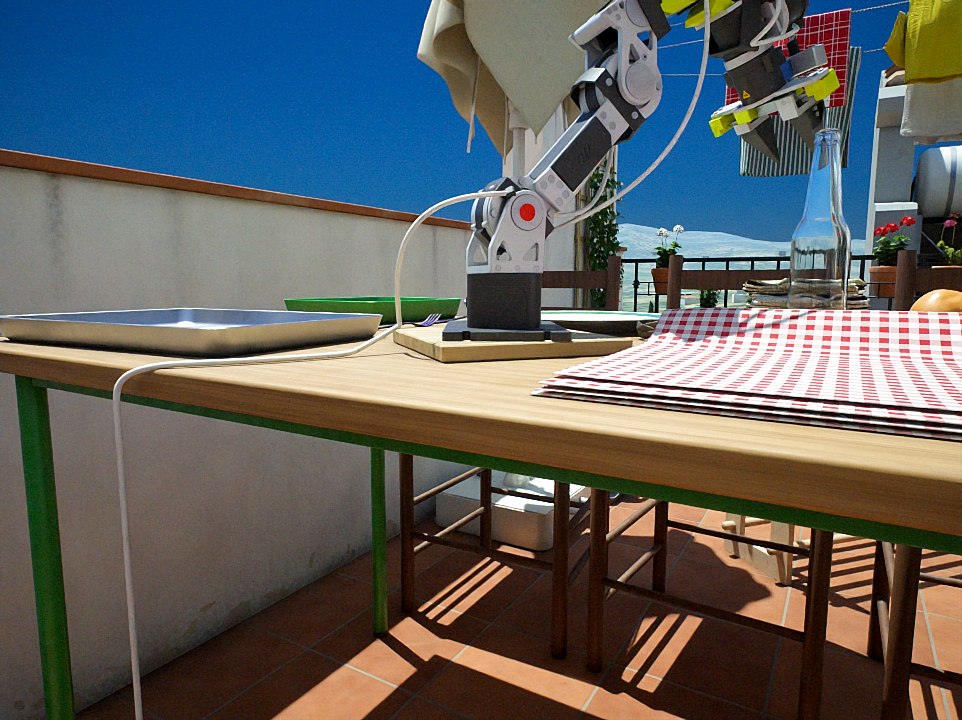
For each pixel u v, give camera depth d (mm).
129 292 1193
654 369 456
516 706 1181
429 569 1741
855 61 2363
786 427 317
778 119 2516
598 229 3143
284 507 1565
